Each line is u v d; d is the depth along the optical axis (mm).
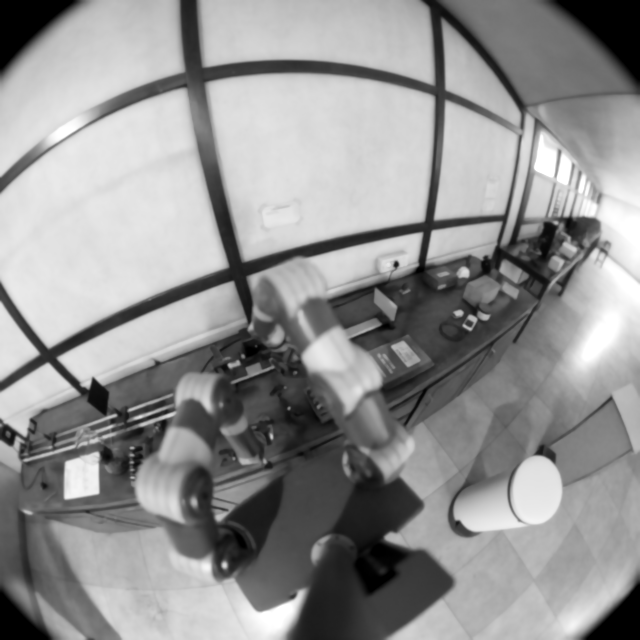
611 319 2085
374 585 306
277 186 861
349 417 339
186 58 353
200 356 1119
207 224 840
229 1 219
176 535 210
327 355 329
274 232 994
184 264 899
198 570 211
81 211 534
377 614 140
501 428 1458
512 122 949
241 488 888
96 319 816
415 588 159
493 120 912
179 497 210
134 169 563
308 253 1114
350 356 339
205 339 1193
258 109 616
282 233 1013
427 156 1000
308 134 754
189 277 946
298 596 823
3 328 488
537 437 1312
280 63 491
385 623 128
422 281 1453
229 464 737
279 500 420
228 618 661
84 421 821
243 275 1038
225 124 611
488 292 1159
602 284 2874
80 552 699
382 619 133
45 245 500
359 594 87
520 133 1015
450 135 940
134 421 850
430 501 1198
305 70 538
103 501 557
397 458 349
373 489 425
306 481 450
